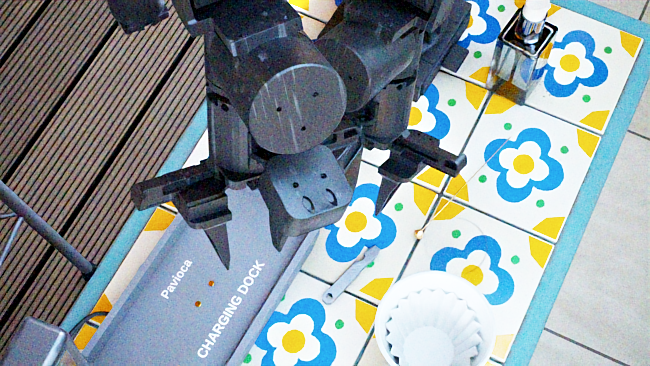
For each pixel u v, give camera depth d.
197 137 1.131
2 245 1.964
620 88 1.156
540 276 1.057
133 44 2.168
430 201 1.093
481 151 1.120
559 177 1.106
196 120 1.141
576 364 1.864
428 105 1.145
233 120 0.694
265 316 1.009
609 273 1.943
